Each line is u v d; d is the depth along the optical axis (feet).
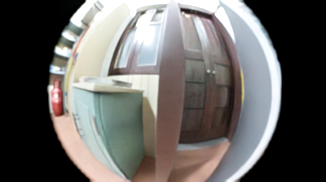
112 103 0.473
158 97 0.269
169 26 0.283
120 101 0.590
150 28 1.799
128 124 0.705
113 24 1.168
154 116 1.212
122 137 0.537
